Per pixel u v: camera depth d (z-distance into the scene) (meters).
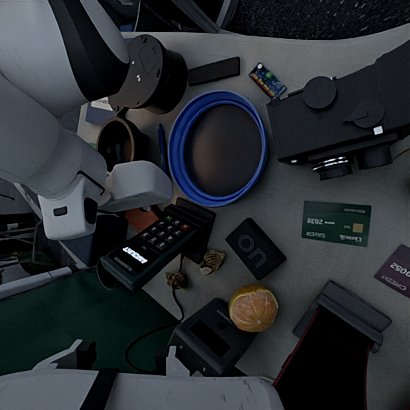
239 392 0.126
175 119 0.464
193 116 0.424
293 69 0.332
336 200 0.321
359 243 0.308
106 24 0.233
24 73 0.233
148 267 0.346
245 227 0.376
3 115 0.194
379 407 0.320
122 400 0.118
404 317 0.289
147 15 1.227
